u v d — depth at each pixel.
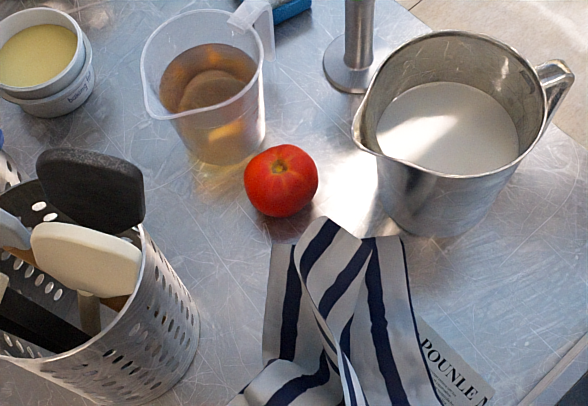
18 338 0.498
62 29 0.673
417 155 0.546
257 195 0.579
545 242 0.596
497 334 0.566
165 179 0.644
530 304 0.574
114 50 0.710
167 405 0.558
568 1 1.755
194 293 0.596
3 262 0.481
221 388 0.561
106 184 0.359
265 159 0.584
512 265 0.589
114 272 0.362
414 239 0.605
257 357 0.569
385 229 0.610
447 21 1.751
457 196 0.505
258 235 0.615
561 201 0.611
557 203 0.611
